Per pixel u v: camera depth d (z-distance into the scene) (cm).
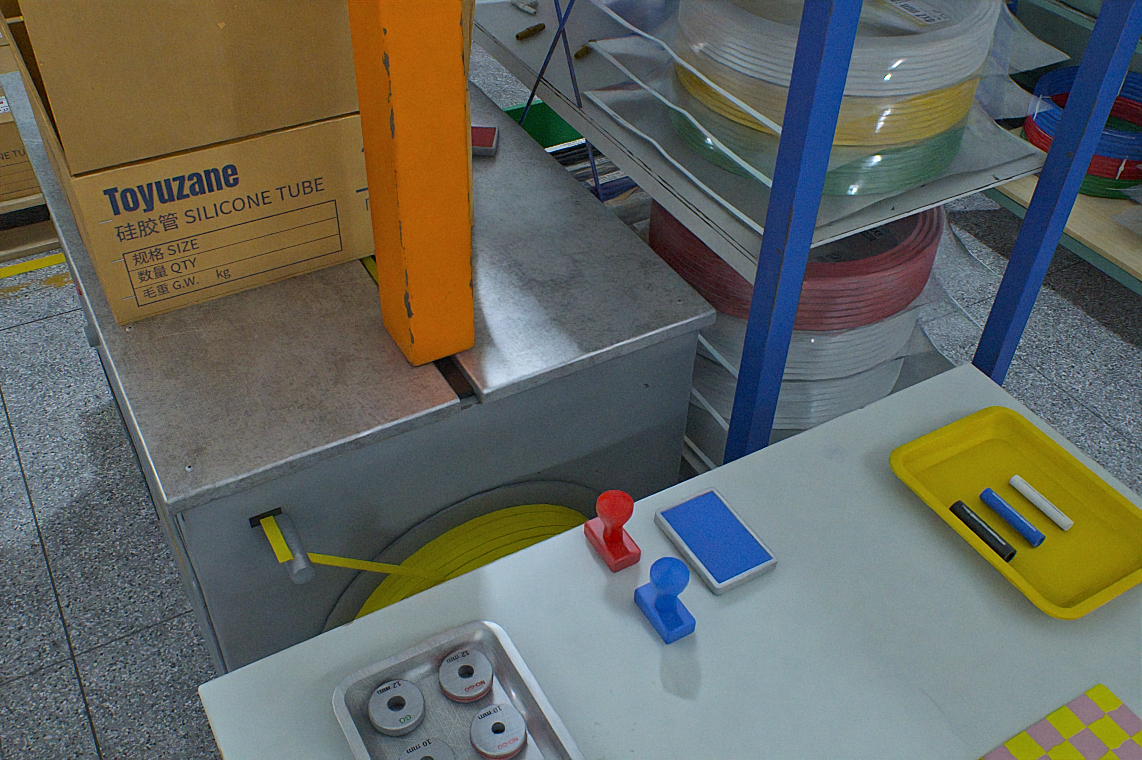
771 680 77.3
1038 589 83.9
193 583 109.0
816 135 96.9
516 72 144.3
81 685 162.7
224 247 109.7
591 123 130.7
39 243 244.0
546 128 230.4
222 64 97.4
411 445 104.5
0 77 148.0
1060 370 226.3
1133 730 75.2
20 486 192.0
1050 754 73.5
